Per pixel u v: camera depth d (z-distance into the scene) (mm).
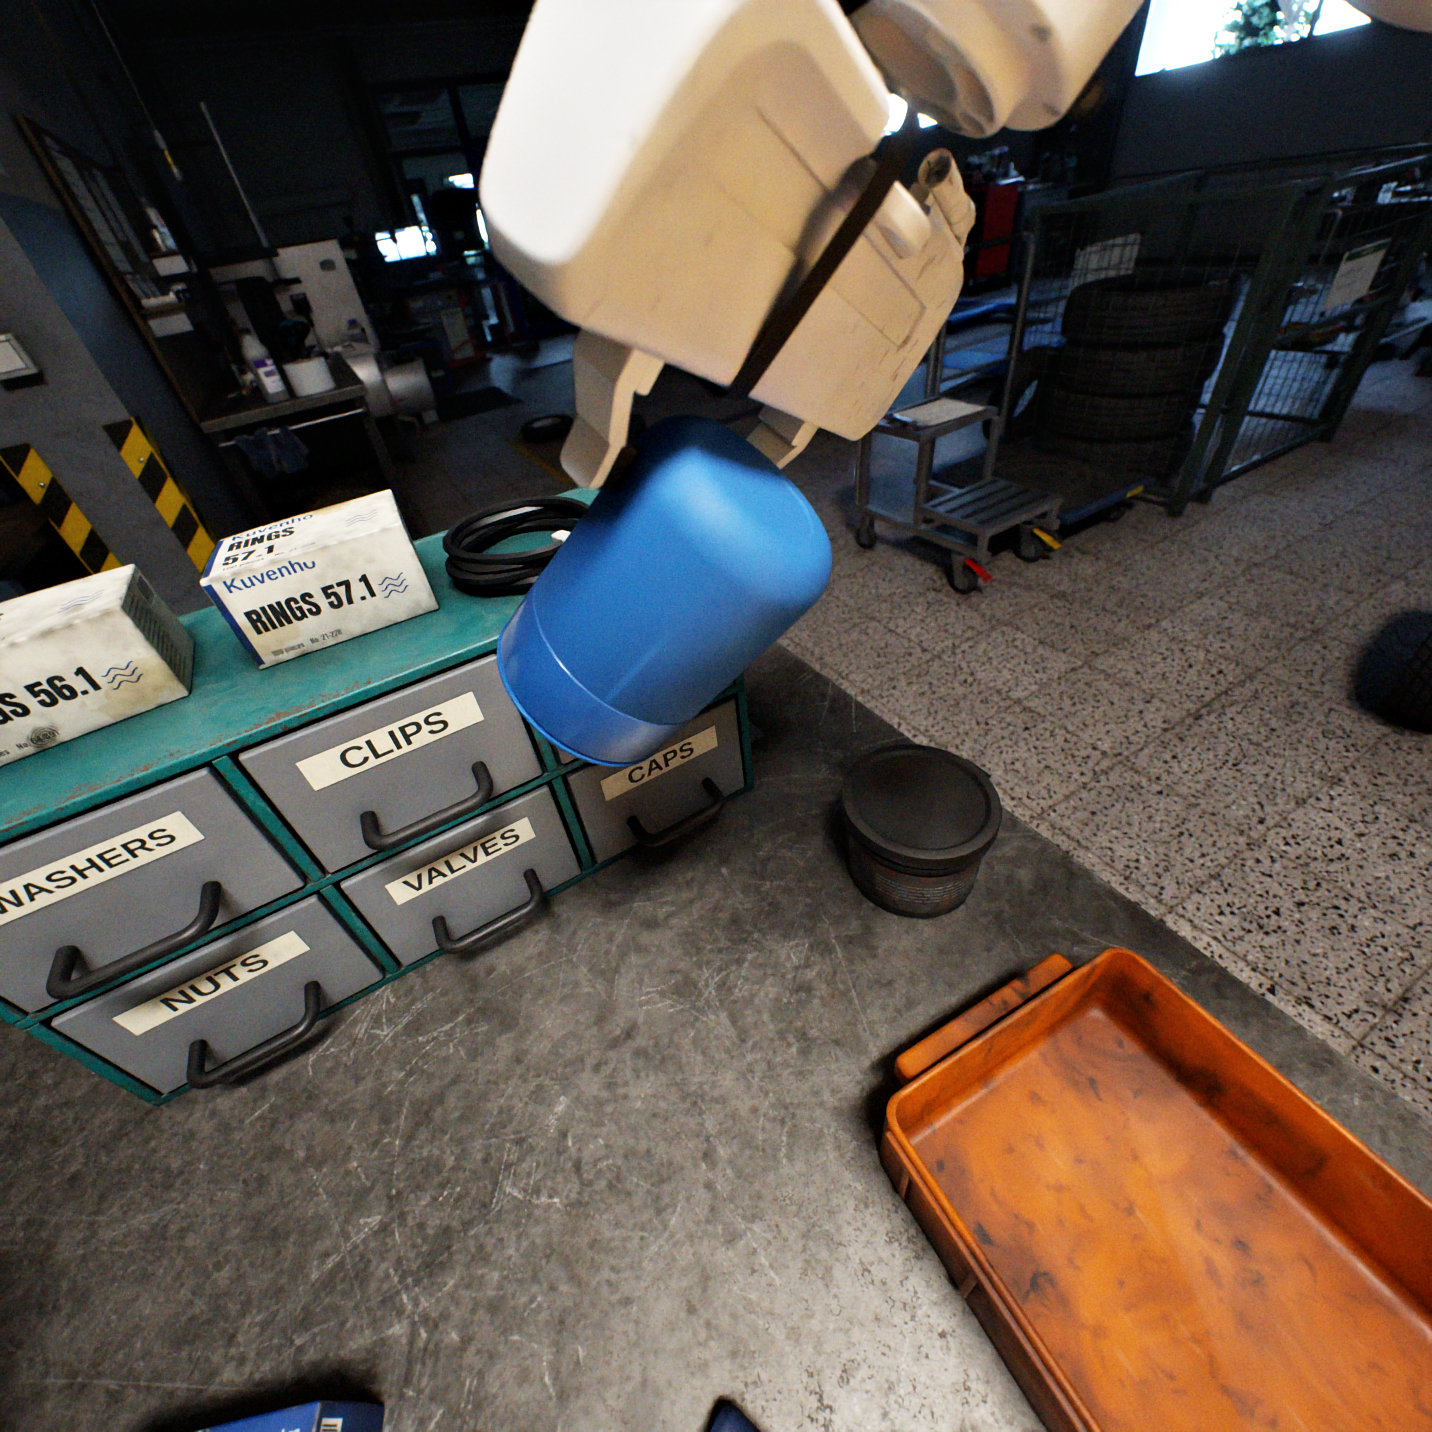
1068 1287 285
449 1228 338
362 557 365
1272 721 1607
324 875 386
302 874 383
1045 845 470
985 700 1819
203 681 371
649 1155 352
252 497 2461
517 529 477
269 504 3111
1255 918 1226
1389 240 2256
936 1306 290
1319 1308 269
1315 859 1303
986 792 420
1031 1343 235
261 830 353
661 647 214
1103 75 6685
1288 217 1900
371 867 402
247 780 334
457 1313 311
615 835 495
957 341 5358
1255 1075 296
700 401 4991
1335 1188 280
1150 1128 326
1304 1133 284
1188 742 1592
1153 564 2251
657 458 196
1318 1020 1077
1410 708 1457
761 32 114
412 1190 355
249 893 365
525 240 134
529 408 5661
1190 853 1353
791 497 234
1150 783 1510
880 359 244
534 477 4059
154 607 373
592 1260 320
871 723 601
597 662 223
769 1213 324
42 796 304
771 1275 306
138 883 330
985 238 6644
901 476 3213
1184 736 1609
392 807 383
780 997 410
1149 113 6435
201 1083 376
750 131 138
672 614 205
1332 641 1808
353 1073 410
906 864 395
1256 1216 294
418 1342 305
